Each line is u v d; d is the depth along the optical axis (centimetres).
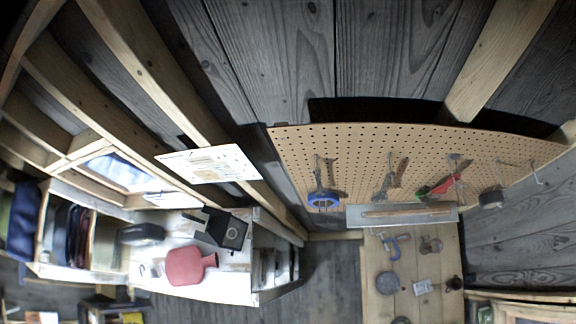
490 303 93.3
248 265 89.6
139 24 16.5
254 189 77.8
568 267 52.0
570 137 43.1
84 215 64.5
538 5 12.3
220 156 51.7
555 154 46.4
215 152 49.5
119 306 154.8
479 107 36.2
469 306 124.8
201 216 67.3
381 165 57.6
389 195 82.6
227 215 75.1
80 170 53.0
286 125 39.8
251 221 95.4
